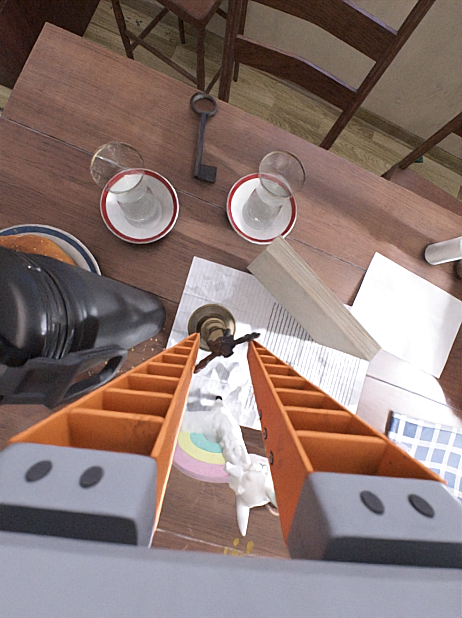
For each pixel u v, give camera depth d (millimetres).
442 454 348
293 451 57
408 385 344
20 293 68
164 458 58
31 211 290
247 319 317
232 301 315
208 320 256
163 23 1047
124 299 148
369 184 342
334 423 74
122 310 138
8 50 774
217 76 903
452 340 353
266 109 1108
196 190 313
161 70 1055
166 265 308
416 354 345
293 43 961
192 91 315
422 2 338
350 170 339
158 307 258
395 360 342
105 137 301
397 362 343
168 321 307
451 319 353
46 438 55
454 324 354
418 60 866
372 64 932
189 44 1071
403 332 343
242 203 314
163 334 306
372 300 338
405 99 1006
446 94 933
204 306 304
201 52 712
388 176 690
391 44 394
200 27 645
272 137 327
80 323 93
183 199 311
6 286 67
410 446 342
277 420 73
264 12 898
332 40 906
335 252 334
